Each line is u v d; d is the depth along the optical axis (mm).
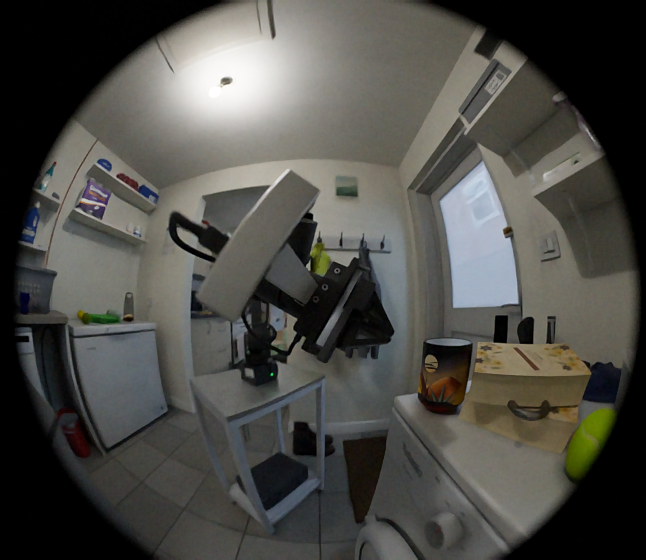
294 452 928
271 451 930
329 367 1248
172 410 1076
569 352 79
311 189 94
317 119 889
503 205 554
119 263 948
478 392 146
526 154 217
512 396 111
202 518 241
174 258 1251
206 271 2245
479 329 814
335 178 1337
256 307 569
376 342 175
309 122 916
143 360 864
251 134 965
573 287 172
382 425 1215
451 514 56
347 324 178
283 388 516
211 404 360
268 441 1038
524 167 245
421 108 655
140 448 464
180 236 1264
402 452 205
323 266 1168
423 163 957
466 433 139
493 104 145
